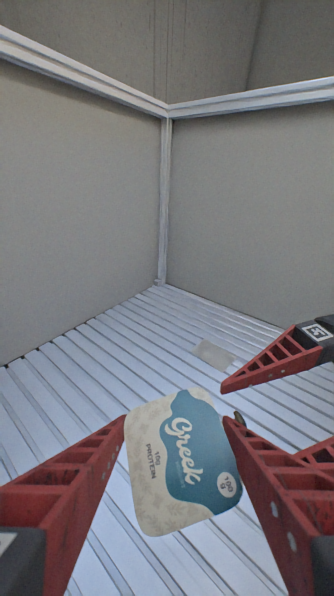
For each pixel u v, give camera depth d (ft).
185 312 2.450
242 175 1.902
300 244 1.846
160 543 0.900
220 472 0.366
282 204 1.805
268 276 2.136
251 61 3.319
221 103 1.714
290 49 3.016
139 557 0.864
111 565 0.867
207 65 2.564
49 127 1.356
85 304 2.128
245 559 0.897
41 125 1.319
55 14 1.321
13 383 1.537
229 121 1.793
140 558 0.862
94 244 1.957
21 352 1.753
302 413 1.439
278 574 0.843
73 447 0.321
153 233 2.604
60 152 1.458
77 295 2.008
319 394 1.575
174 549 0.887
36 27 1.275
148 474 0.381
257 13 2.998
